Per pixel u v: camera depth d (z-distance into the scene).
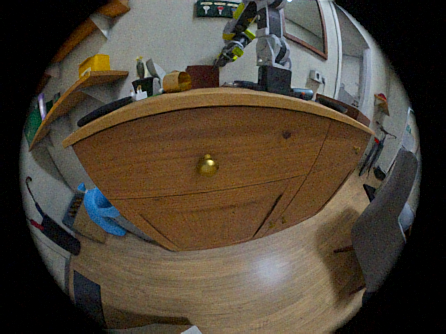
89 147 0.126
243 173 0.234
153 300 0.333
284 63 0.205
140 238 0.685
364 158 1.421
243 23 0.193
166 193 0.233
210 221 0.366
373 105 0.531
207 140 0.175
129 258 0.535
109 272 0.378
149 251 0.619
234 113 0.154
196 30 0.267
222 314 0.315
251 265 0.580
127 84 0.354
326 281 0.331
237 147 0.192
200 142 0.175
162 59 0.332
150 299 0.333
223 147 0.187
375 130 0.888
